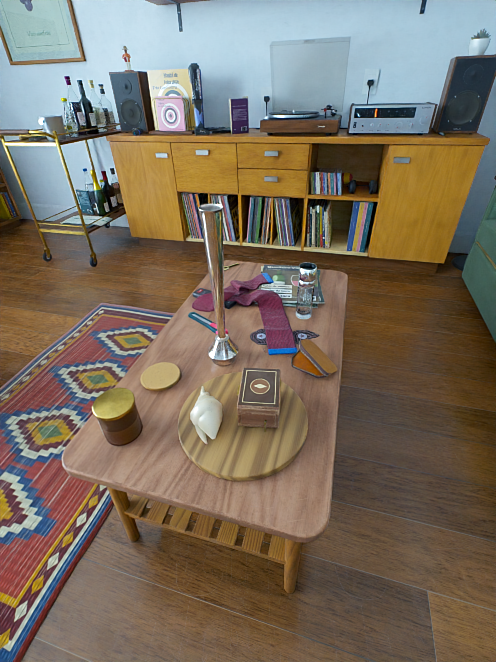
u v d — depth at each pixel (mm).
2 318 1859
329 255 2296
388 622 771
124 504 817
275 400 660
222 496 596
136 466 648
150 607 804
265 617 784
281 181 2033
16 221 3115
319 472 628
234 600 811
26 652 745
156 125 2206
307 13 1916
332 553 887
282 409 730
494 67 1594
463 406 1278
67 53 2369
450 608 789
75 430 1225
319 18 1915
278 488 605
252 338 967
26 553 901
